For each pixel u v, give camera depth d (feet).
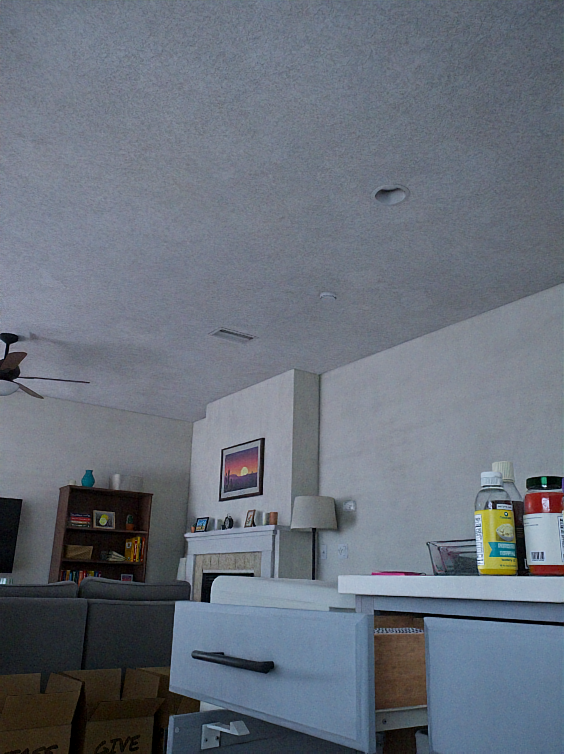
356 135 9.345
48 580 21.684
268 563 17.719
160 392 22.241
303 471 18.720
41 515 22.087
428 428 15.861
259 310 15.377
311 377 19.690
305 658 2.692
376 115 8.941
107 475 23.700
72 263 13.359
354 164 9.984
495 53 7.866
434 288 14.004
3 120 9.256
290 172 10.220
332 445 18.737
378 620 4.375
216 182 10.528
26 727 8.862
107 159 10.037
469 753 2.144
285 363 18.986
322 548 18.198
